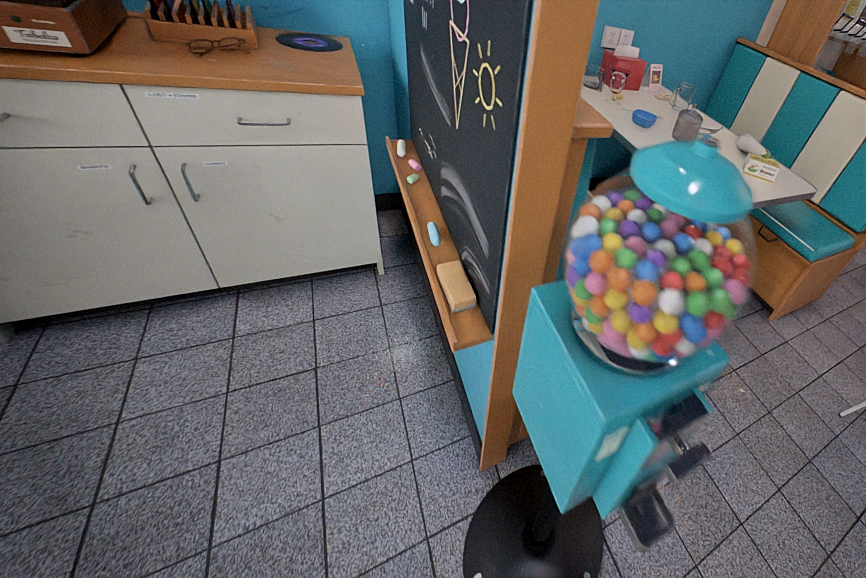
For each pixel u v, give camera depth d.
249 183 1.118
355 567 0.901
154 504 0.895
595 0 0.448
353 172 1.251
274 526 0.919
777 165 1.488
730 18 2.284
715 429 1.426
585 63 0.491
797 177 1.633
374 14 1.398
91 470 0.911
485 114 0.633
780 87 2.197
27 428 0.938
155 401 1.047
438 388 1.275
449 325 0.788
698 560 1.091
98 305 1.106
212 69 0.964
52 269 1.004
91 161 0.921
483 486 1.094
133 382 1.067
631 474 0.460
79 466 0.911
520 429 1.167
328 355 1.265
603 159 2.444
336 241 1.363
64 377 1.035
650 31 2.050
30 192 0.899
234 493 0.945
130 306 1.216
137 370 1.092
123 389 1.049
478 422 1.095
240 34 1.081
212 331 1.228
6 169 0.858
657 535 0.536
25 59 0.798
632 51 1.946
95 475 0.906
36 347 1.073
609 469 0.506
